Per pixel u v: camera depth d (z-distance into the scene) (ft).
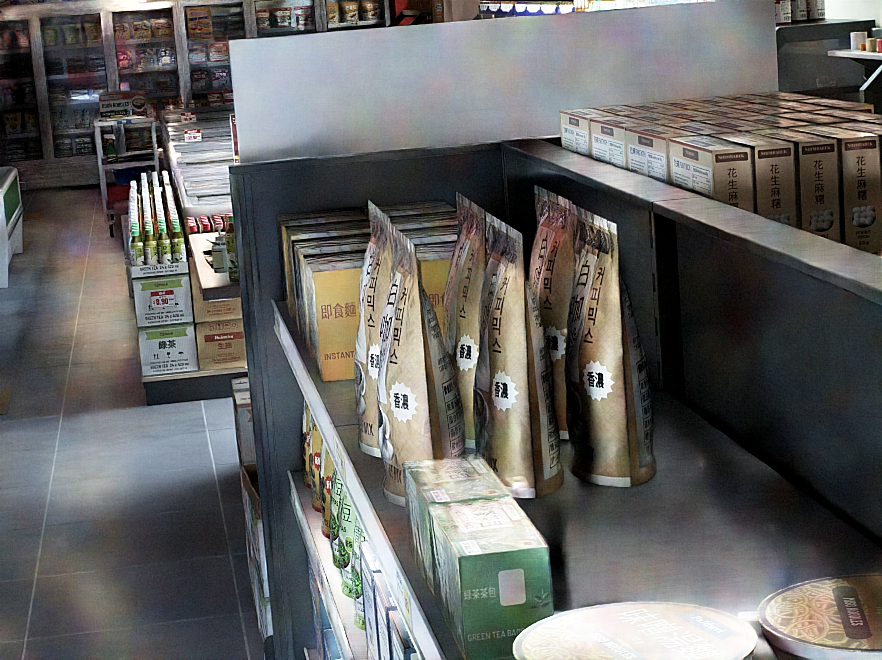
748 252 6.135
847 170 7.183
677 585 4.930
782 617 3.894
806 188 7.170
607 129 8.681
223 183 33.589
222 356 28.499
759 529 5.352
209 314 28.363
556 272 6.450
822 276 5.309
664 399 7.012
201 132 44.111
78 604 19.312
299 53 9.791
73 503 23.221
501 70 9.962
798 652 3.765
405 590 5.129
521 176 9.725
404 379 5.763
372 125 9.909
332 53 9.817
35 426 27.633
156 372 28.356
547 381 5.872
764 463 6.037
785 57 27.539
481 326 6.027
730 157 7.107
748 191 7.138
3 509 23.196
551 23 9.960
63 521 22.449
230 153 37.832
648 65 10.074
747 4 10.099
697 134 7.791
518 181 9.818
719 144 7.296
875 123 7.625
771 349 6.004
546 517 5.629
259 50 9.759
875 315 5.100
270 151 9.852
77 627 18.604
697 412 6.924
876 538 5.263
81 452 25.818
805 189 7.170
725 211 6.606
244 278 9.835
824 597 3.993
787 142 7.191
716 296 6.538
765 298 6.011
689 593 4.861
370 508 5.822
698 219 6.468
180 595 19.346
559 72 10.009
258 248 9.834
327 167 9.818
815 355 5.603
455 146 9.890
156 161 48.526
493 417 5.892
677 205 6.864
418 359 5.712
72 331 35.375
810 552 5.114
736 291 6.306
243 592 19.284
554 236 6.500
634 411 5.866
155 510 22.617
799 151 7.143
